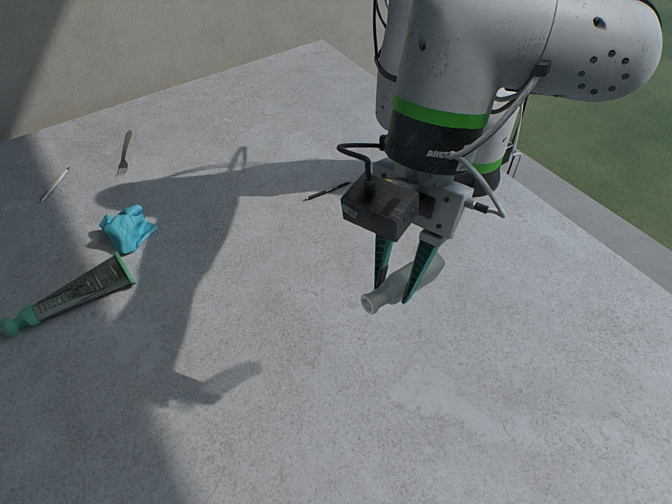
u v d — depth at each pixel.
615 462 0.753
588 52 0.419
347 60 1.585
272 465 0.759
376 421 0.802
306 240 1.068
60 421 0.810
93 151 1.290
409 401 0.823
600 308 0.939
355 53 1.996
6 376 0.866
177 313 0.948
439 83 0.448
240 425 0.801
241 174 1.218
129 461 0.766
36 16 1.286
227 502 0.725
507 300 0.955
